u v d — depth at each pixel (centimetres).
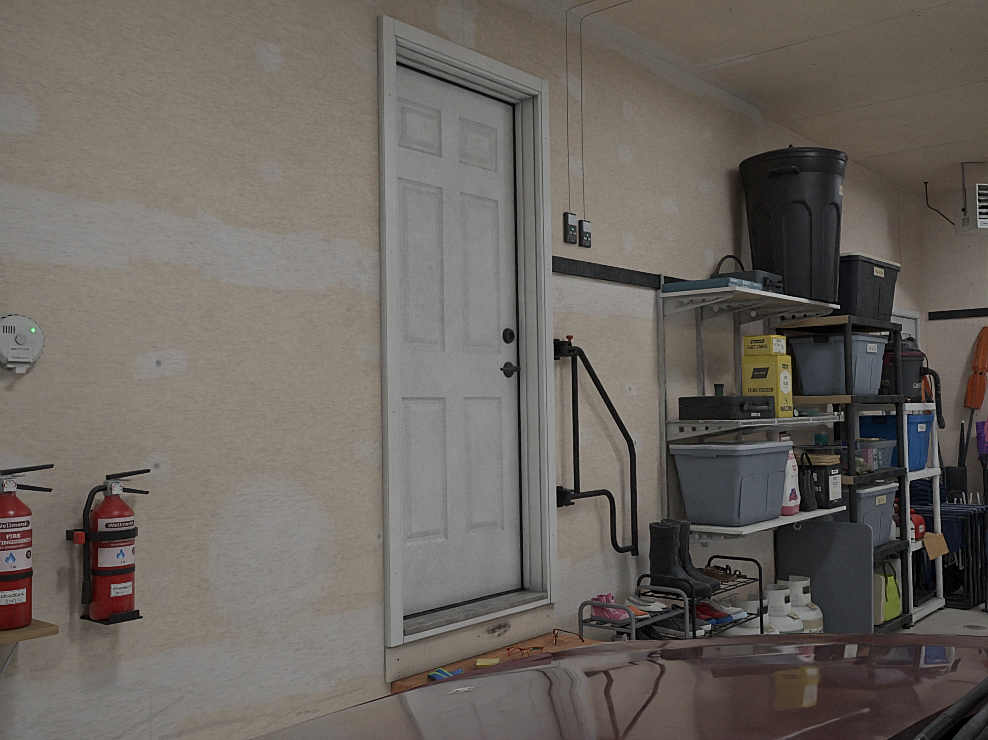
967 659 148.9
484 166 397.1
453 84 382.2
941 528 682.0
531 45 407.5
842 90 545.0
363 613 324.2
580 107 433.5
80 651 250.2
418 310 363.4
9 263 240.3
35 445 243.4
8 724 235.8
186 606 273.9
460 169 384.4
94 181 258.0
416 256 363.7
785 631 502.5
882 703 121.6
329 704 311.7
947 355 814.1
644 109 475.7
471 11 378.7
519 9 402.2
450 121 381.0
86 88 257.3
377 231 335.8
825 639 179.9
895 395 607.8
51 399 246.9
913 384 648.5
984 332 789.0
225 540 284.5
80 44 256.5
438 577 365.9
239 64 294.8
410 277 360.9
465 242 385.9
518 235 408.5
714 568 462.0
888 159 702.5
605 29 450.9
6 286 239.5
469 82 384.5
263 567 294.3
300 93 312.3
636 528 443.6
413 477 358.0
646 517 462.5
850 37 465.9
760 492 468.3
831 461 528.6
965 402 792.4
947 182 780.0
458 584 374.2
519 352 406.9
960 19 446.2
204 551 279.0
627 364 454.9
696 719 119.3
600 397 436.7
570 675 160.5
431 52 355.9
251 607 290.5
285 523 301.2
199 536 278.0
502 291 401.5
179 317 275.8
